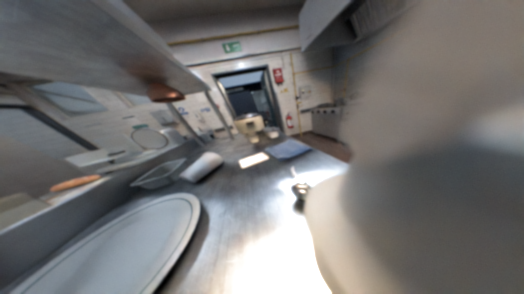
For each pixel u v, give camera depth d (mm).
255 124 874
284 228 172
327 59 2036
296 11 1609
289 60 1916
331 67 2054
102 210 295
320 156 358
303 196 178
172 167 490
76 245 202
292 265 131
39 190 1025
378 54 1455
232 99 4853
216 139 1054
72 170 1244
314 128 2451
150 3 1180
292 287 115
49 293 149
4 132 1630
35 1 135
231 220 203
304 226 168
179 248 161
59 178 1147
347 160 1446
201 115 2088
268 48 1768
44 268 173
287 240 156
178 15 1369
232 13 1486
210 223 206
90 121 1778
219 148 713
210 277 135
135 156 764
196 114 1985
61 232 231
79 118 1728
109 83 360
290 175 295
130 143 753
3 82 1385
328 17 1017
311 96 2288
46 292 150
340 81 2107
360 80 1780
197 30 1501
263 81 2348
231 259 148
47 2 138
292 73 1993
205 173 371
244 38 1644
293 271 126
